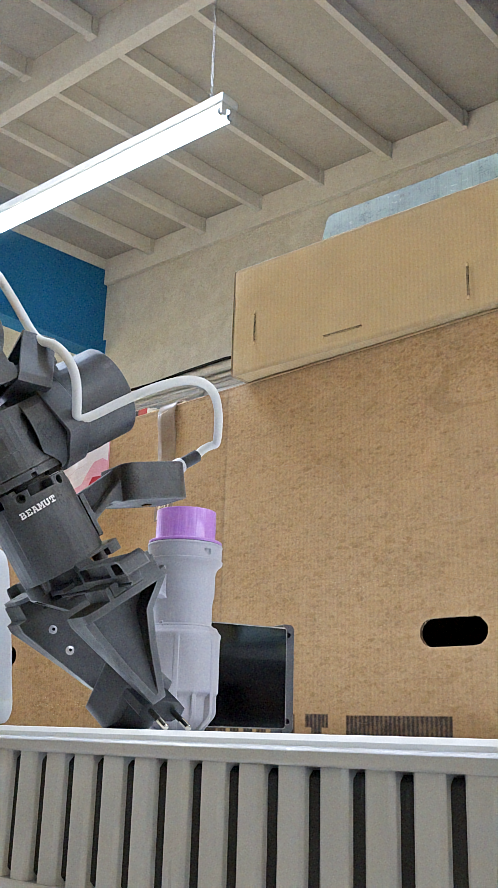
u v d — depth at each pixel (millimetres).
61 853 277
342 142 6982
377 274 1547
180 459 682
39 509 590
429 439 1431
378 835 211
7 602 664
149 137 4659
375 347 1545
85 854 268
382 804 213
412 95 6431
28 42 5870
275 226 7612
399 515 1437
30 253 8173
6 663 701
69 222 8146
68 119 6671
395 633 1394
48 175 7397
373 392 1526
